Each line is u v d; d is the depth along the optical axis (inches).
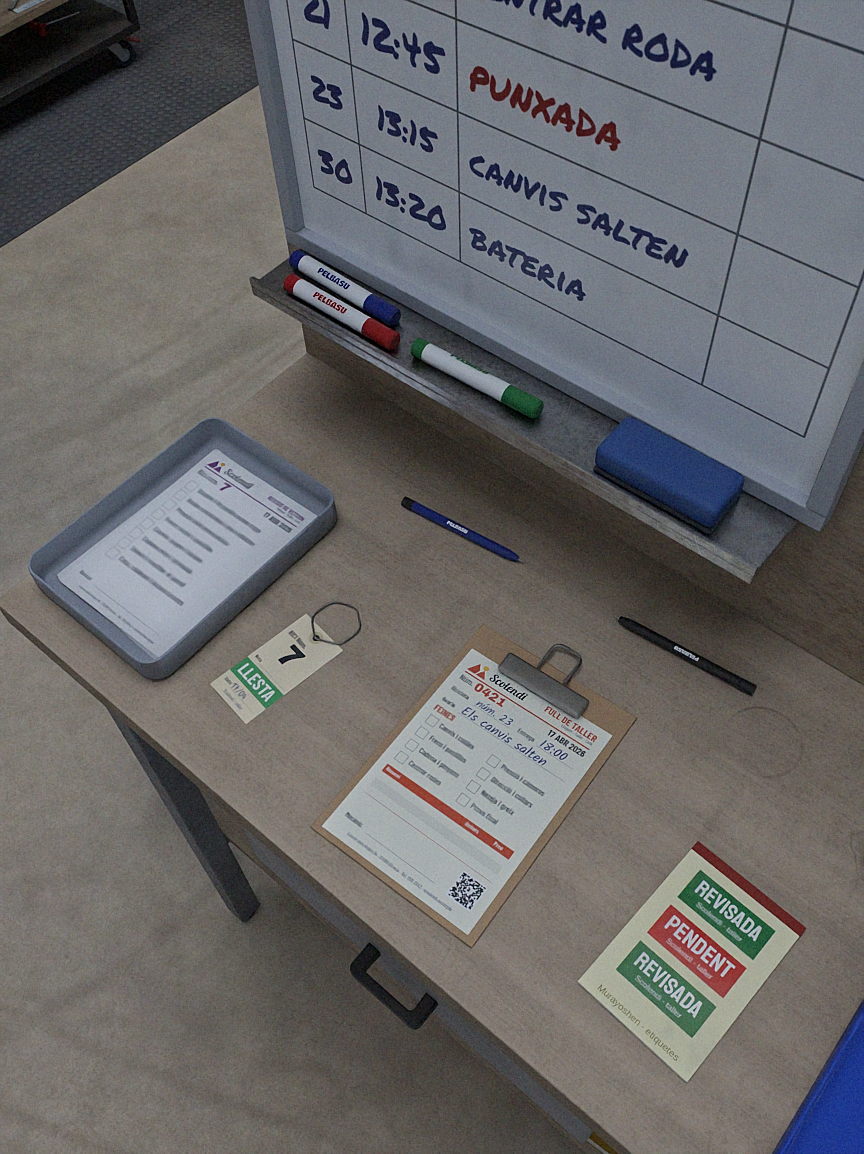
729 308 29.37
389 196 35.92
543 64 28.12
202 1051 66.01
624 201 29.34
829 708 36.29
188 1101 64.42
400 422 44.67
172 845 73.73
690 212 28.11
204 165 119.14
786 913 32.25
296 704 37.22
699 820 34.21
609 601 39.14
